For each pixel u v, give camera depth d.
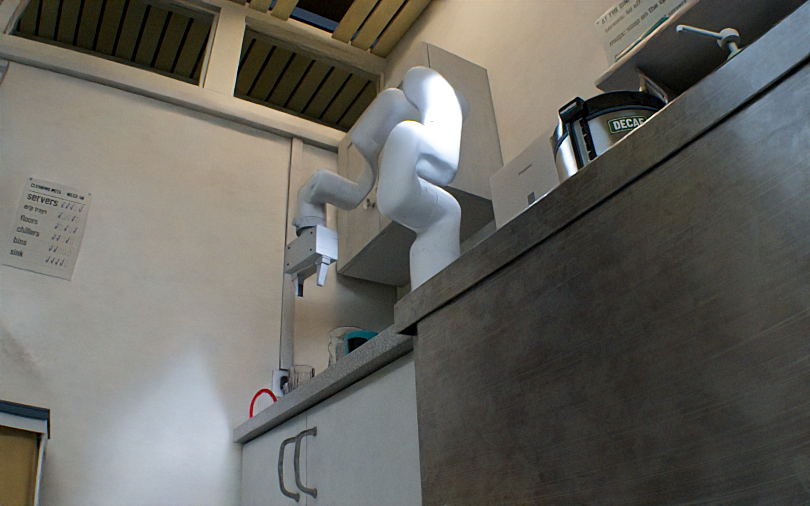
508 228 0.680
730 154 0.446
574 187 0.598
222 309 1.790
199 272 1.800
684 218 0.478
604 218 0.561
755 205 0.418
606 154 0.566
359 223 1.965
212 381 1.677
